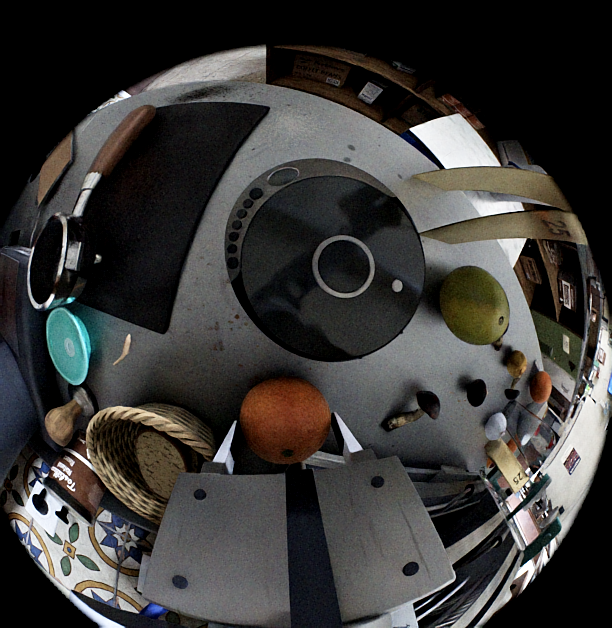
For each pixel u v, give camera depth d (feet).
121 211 0.322
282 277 0.407
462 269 0.384
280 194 0.326
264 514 0.240
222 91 0.164
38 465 0.466
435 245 0.452
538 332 3.491
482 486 0.626
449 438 0.847
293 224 0.358
